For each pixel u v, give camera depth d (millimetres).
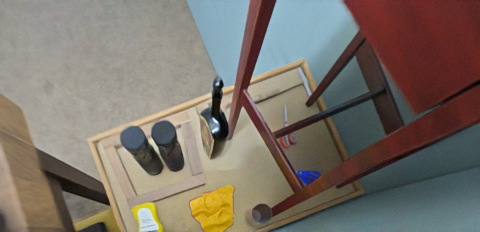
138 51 1172
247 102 323
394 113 317
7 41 1178
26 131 307
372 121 411
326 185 243
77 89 1157
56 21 1186
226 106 488
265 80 505
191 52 1171
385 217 211
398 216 196
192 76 1161
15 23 1186
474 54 98
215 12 894
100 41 1177
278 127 497
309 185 275
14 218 242
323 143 494
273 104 501
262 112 500
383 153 163
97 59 1169
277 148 311
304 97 502
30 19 1187
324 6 418
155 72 1163
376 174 445
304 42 499
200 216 480
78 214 1109
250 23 223
